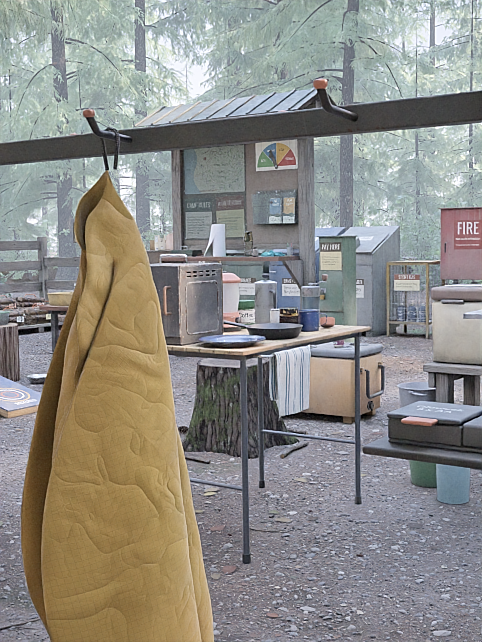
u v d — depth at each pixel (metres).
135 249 1.062
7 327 7.015
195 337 3.174
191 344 3.153
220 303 3.288
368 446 0.793
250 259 7.511
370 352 5.377
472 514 3.553
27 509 1.110
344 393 5.267
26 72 38.609
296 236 7.664
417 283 9.580
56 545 1.025
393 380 6.875
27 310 10.918
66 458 1.030
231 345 3.037
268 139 0.977
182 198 8.310
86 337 1.029
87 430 1.032
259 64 20.325
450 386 4.824
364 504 3.704
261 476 3.966
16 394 5.937
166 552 1.046
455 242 9.420
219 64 35.371
